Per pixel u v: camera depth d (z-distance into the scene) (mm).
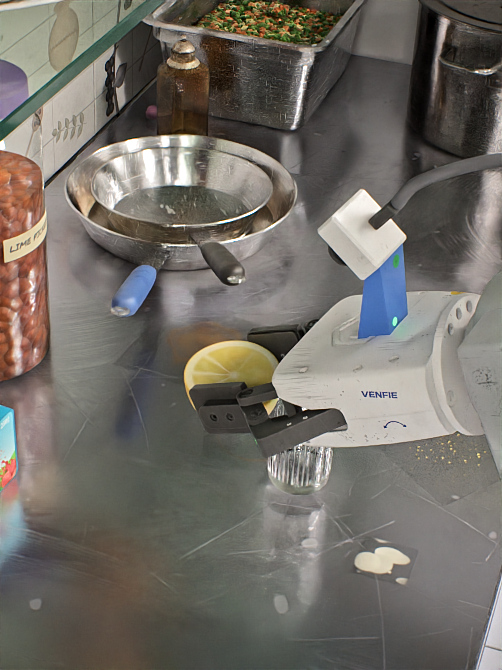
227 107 1863
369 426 713
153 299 1495
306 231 1634
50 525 1187
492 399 640
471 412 710
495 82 1731
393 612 1119
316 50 1751
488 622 1118
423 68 1810
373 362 705
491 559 1177
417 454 1292
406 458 1287
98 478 1242
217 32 1777
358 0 1901
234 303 1496
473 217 1683
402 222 1664
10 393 1342
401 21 2086
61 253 1566
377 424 710
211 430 801
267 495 1234
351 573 1155
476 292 1538
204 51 1819
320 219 1660
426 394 687
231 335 1444
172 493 1230
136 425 1309
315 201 1698
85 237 1599
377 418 707
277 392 736
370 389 700
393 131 1875
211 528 1194
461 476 1268
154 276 1420
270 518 1208
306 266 1567
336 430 728
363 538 1192
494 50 1712
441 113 1802
